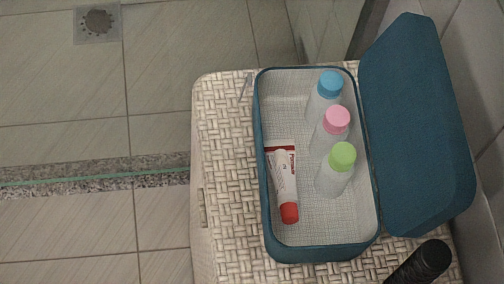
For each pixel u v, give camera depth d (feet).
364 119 2.667
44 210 4.333
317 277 2.332
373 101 2.378
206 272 2.821
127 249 4.199
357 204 2.440
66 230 4.263
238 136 2.628
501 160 2.107
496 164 2.143
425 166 2.036
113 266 4.141
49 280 4.090
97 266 4.140
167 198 4.382
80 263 4.150
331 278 2.329
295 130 2.627
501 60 2.060
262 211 2.391
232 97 2.720
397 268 2.170
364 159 2.368
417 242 2.394
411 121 2.141
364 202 2.361
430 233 2.412
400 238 2.404
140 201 4.371
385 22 3.093
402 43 2.248
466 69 2.315
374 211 2.253
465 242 2.409
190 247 4.179
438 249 1.934
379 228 2.204
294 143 2.597
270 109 2.676
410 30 2.211
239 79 2.765
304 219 2.434
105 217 4.311
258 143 2.432
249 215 2.457
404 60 2.224
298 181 2.513
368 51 2.455
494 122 2.139
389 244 2.392
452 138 1.962
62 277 4.101
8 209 4.334
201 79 2.766
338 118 2.342
